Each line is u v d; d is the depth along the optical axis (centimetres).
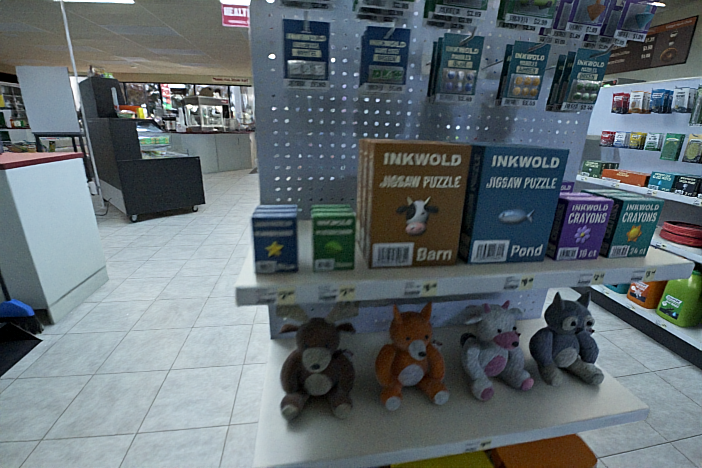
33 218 151.5
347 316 62.8
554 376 70.0
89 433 106.4
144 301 189.4
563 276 53.5
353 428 61.2
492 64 67.4
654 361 150.4
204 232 313.5
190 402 121.6
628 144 202.6
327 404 66.5
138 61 853.1
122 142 306.2
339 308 63.1
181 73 1059.5
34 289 155.7
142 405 118.9
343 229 48.3
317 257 49.2
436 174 47.8
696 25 350.1
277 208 51.0
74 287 179.3
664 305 160.7
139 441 105.0
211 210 393.4
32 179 151.2
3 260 148.6
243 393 127.0
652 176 178.2
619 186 195.7
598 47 67.4
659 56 391.9
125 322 168.6
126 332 160.5
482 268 53.1
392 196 47.9
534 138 79.6
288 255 48.2
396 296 49.3
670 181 168.7
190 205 370.8
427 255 52.1
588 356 73.7
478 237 52.7
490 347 70.9
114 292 197.8
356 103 70.1
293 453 55.9
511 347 65.4
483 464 68.5
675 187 169.1
